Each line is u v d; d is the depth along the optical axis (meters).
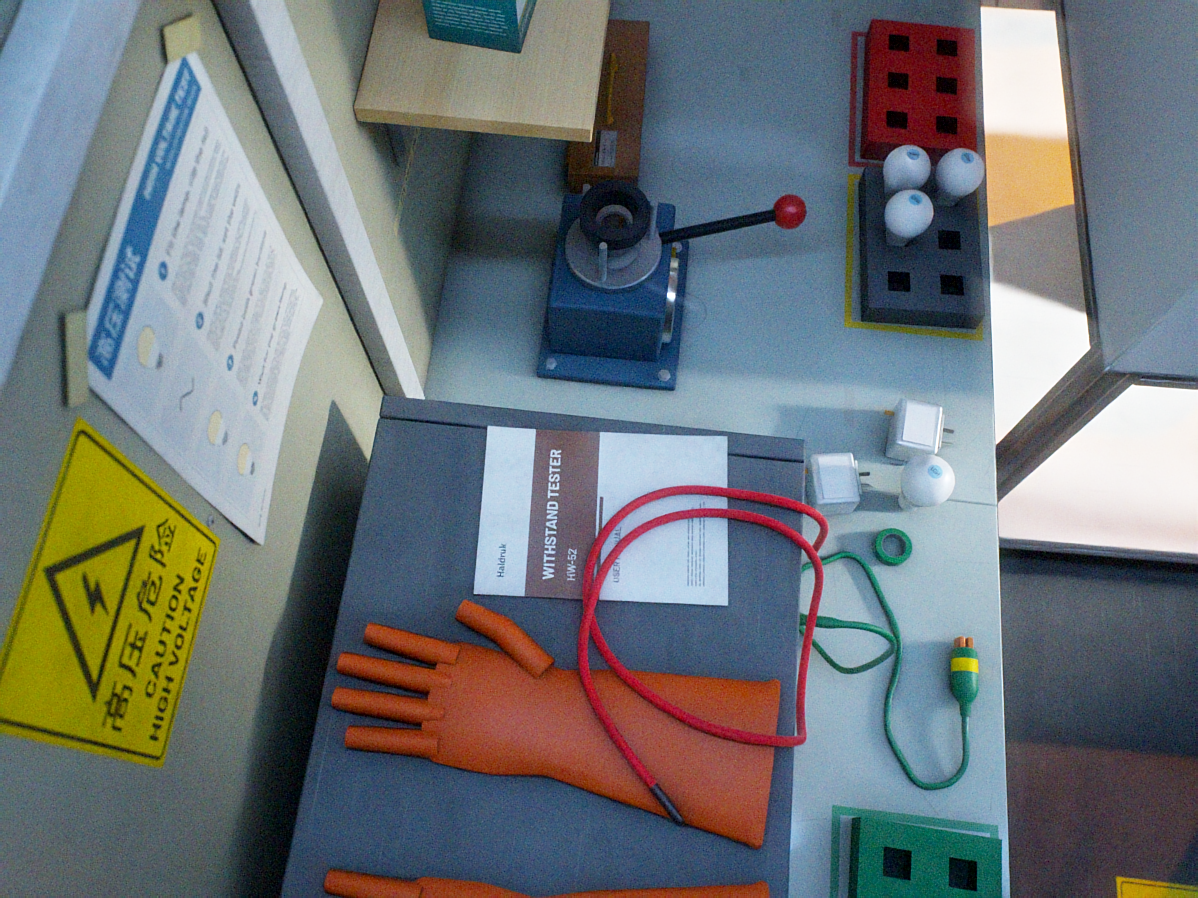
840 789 1.127
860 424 1.287
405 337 1.175
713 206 1.408
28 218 0.407
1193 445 1.881
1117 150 1.206
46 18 0.421
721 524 0.862
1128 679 1.953
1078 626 1.991
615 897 0.746
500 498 0.872
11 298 0.402
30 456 0.468
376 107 0.889
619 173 1.372
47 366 0.474
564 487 0.875
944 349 1.325
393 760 0.798
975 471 1.263
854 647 1.184
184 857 0.694
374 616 0.840
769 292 1.358
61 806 0.528
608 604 0.842
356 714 0.811
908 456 1.251
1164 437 1.887
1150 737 1.914
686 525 0.862
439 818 0.782
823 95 1.477
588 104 0.889
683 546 0.855
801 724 0.842
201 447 0.650
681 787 0.769
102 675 0.555
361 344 0.996
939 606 1.201
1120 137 1.201
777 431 1.284
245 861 0.818
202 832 0.722
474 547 0.861
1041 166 2.110
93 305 0.503
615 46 1.452
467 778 0.792
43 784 0.508
